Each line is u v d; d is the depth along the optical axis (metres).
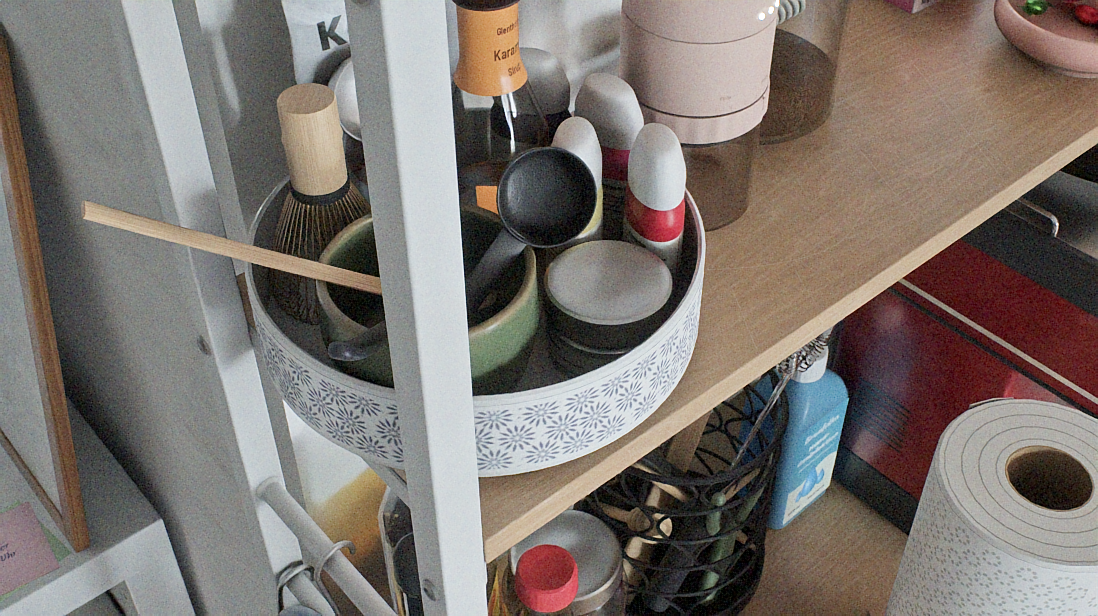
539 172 0.508
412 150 0.347
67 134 0.827
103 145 0.768
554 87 0.572
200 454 0.953
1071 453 0.659
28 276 0.931
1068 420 0.677
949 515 0.638
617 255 0.532
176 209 0.537
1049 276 0.724
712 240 0.621
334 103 0.501
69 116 0.801
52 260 1.067
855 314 0.869
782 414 0.805
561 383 0.474
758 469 0.844
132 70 0.497
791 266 0.606
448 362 0.409
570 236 0.500
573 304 0.508
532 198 0.510
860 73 0.735
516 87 0.530
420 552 0.487
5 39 0.825
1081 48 0.698
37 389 1.034
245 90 0.584
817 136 0.687
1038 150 0.675
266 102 0.596
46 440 1.070
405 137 0.343
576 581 0.655
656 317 0.507
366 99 0.344
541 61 0.568
